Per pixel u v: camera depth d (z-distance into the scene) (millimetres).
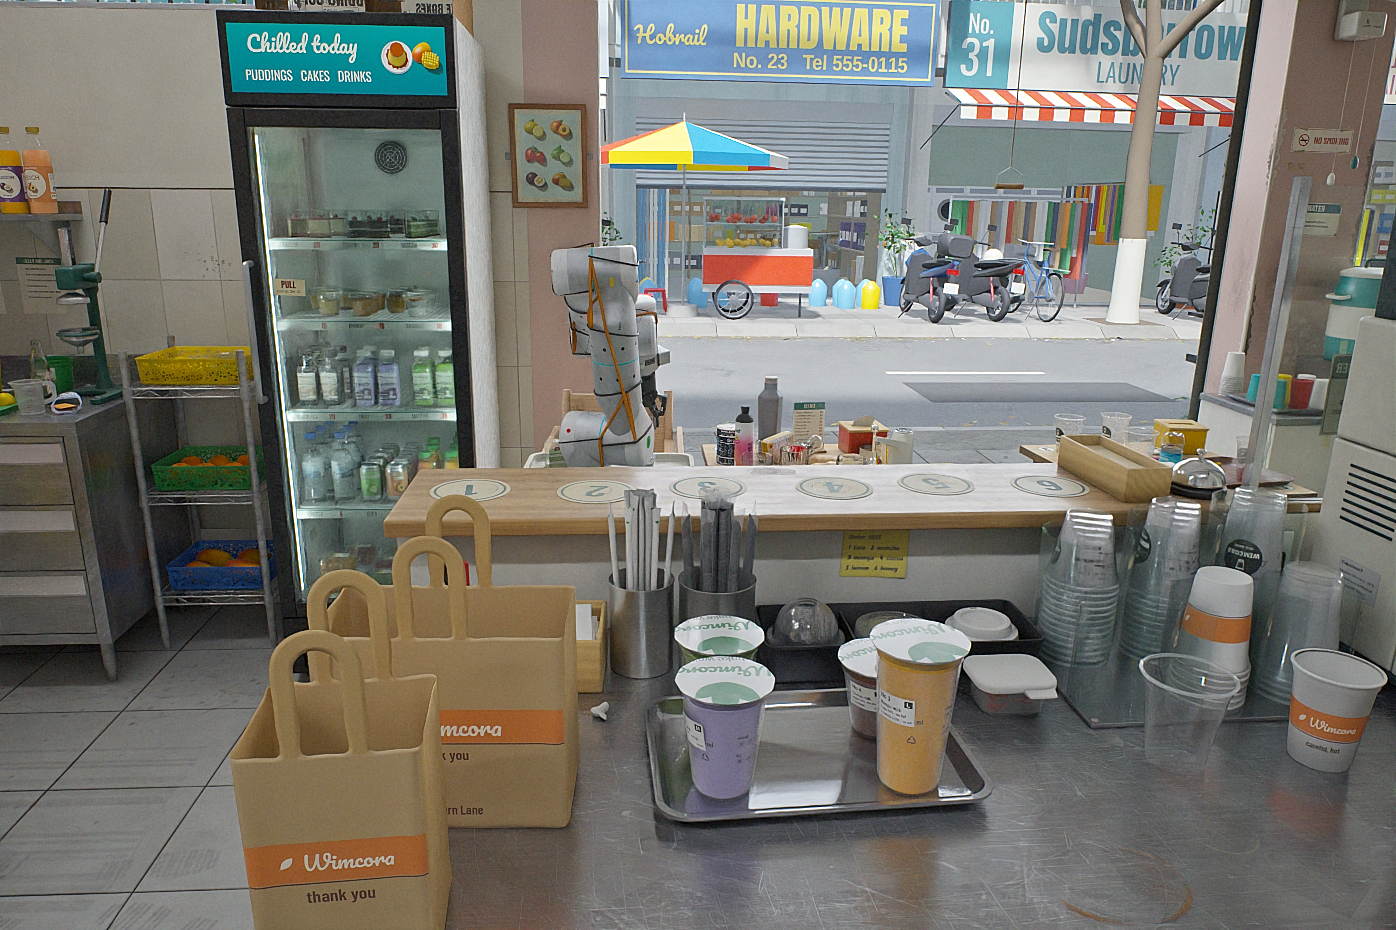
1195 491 1360
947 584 1365
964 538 1348
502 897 818
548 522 1240
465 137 2677
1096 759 1036
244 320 3276
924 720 927
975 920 799
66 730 2691
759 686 930
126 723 2735
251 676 3020
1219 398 3532
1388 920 799
